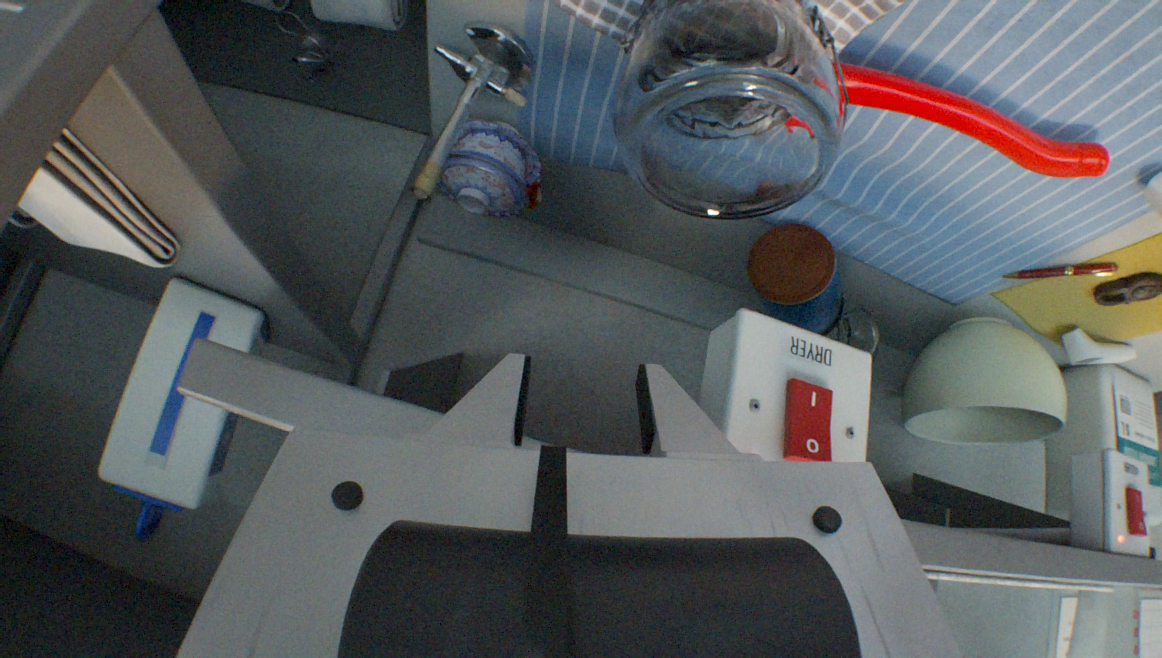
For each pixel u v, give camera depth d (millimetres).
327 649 65
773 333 251
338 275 590
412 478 94
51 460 434
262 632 64
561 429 612
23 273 444
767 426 237
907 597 81
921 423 703
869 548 90
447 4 354
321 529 81
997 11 249
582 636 56
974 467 770
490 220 642
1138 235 371
